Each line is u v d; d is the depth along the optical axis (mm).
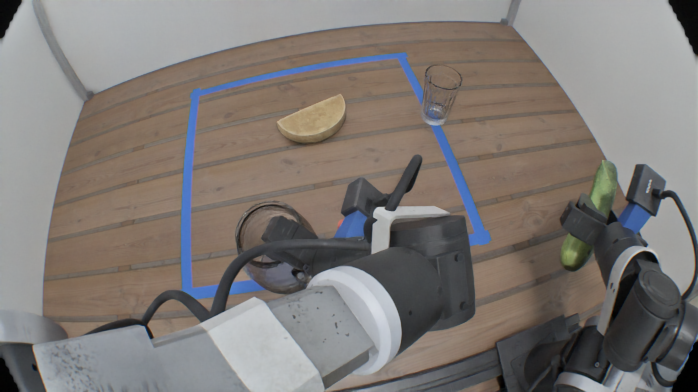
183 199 572
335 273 156
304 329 129
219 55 771
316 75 713
